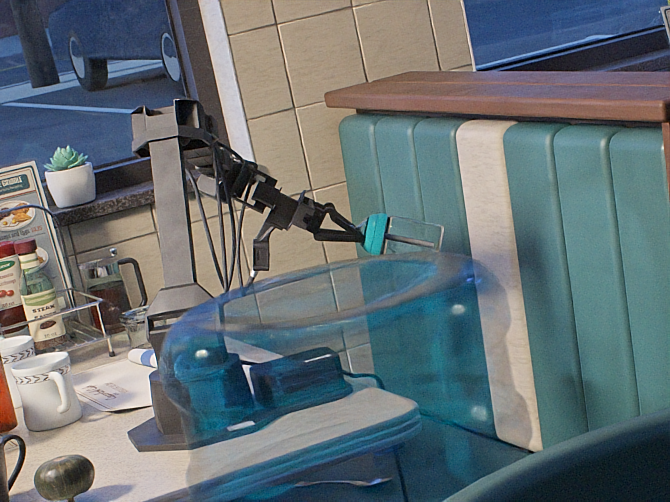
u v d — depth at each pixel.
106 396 2.830
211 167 2.797
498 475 1.258
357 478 3.193
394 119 3.333
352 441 2.396
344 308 3.626
